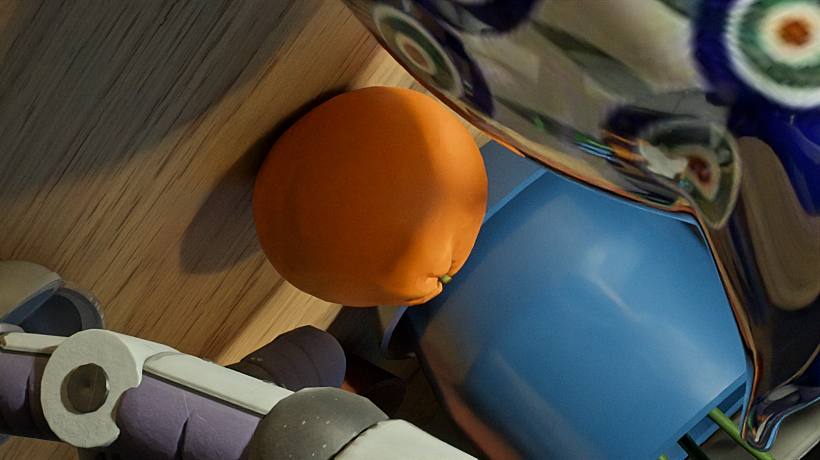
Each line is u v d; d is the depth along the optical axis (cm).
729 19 20.5
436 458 22.2
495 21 21.9
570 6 21.1
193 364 24.3
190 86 34.1
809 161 20.7
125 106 32.8
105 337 24.5
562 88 22.1
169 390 23.9
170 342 45.9
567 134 22.9
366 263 37.9
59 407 24.6
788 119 20.9
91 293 36.0
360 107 38.4
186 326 45.7
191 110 35.0
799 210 20.6
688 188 22.8
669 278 49.9
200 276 43.4
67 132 31.9
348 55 38.6
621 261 49.9
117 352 24.4
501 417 51.0
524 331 49.9
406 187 37.6
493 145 51.7
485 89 23.2
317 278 38.4
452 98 24.4
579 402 49.3
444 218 38.2
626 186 23.6
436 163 38.2
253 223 43.0
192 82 34.0
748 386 21.6
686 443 54.9
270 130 38.9
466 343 51.3
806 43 20.5
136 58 31.5
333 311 54.8
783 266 20.7
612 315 49.3
